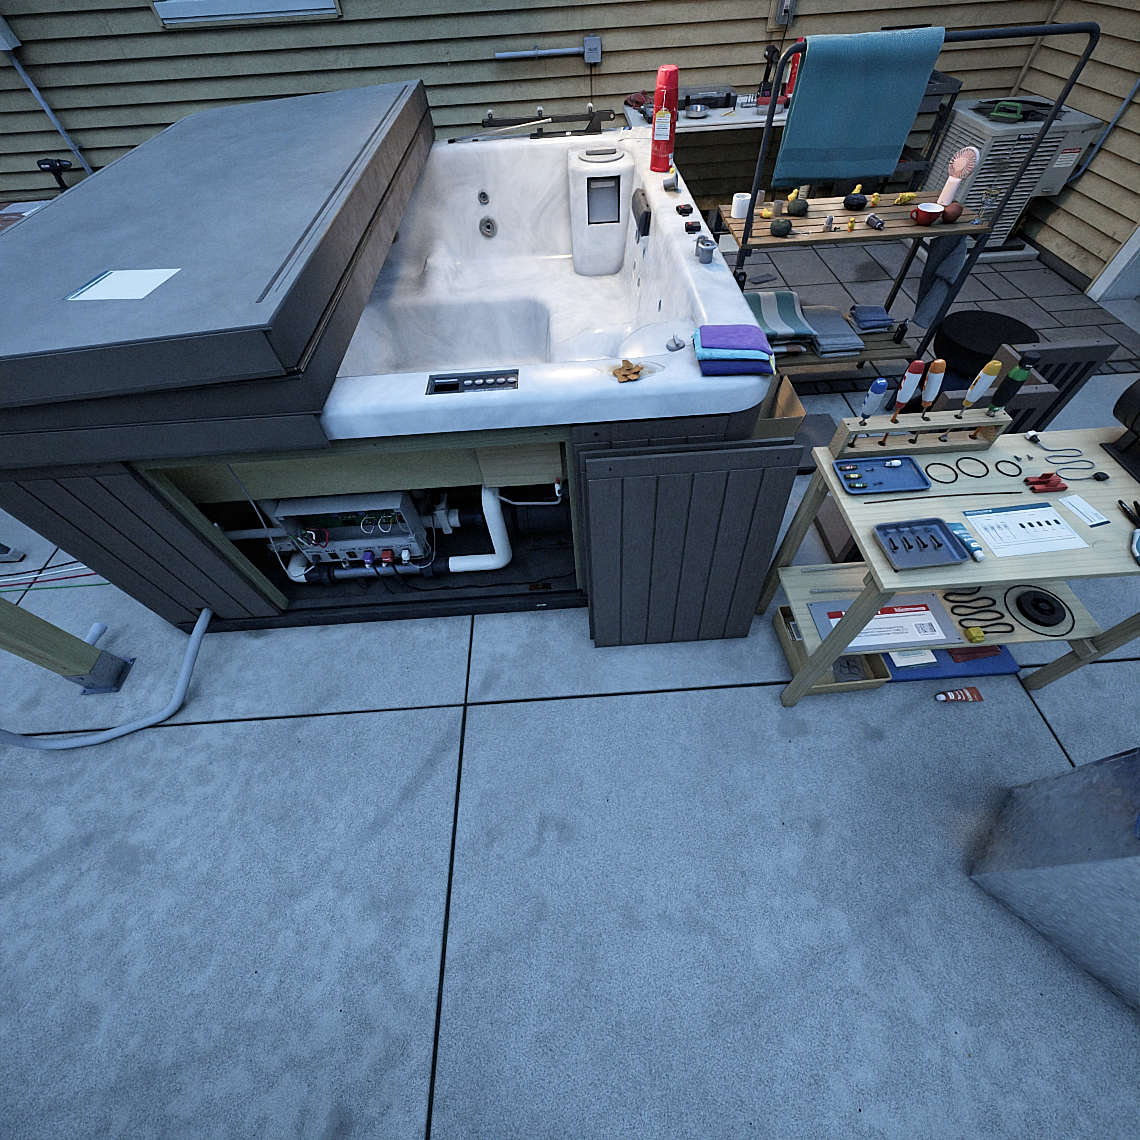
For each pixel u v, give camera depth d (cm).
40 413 105.5
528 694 165.1
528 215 248.1
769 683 164.6
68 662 157.7
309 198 135.0
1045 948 121.3
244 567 158.3
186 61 309.4
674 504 131.3
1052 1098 106.6
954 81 296.4
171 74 313.0
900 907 127.2
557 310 229.6
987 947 121.9
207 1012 120.3
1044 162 292.5
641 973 121.4
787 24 299.9
